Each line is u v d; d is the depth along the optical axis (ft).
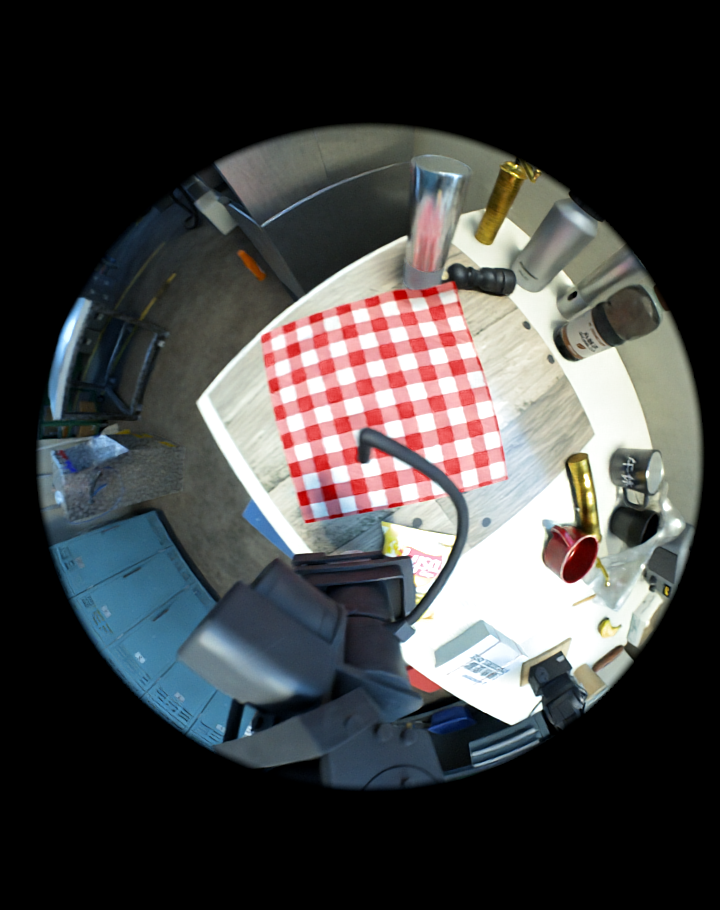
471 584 1.027
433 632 1.073
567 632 0.994
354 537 1.052
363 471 1.017
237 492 3.746
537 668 0.943
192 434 3.759
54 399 1.330
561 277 0.812
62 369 1.268
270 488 1.072
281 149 0.355
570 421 0.900
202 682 2.056
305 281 1.568
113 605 1.632
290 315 0.989
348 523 1.049
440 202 0.343
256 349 1.020
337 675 0.228
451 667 0.930
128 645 1.395
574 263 0.686
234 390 1.049
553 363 0.883
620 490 0.889
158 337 3.388
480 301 0.896
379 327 0.954
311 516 1.059
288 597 0.277
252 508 2.135
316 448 1.028
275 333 1.000
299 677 0.176
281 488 1.066
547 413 0.913
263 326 3.443
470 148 0.403
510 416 0.936
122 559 2.349
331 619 0.296
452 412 0.959
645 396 0.747
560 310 0.834
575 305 0.713
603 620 0.953
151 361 3.772
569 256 0.486
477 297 0.895
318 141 0.377
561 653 0.950
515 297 0.876
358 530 1.047
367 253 1.624
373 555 0.628
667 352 0.419
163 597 2.721
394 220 1.323
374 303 0.941
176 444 3.732
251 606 0.219
